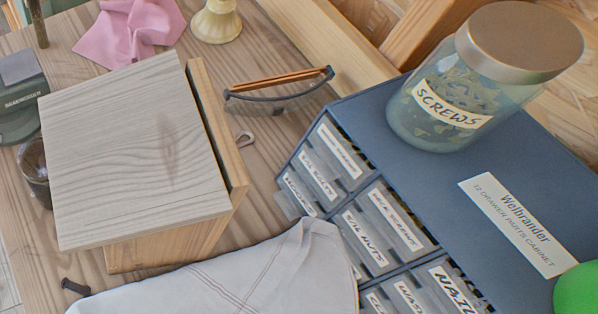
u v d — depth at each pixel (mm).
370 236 501
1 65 676
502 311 349
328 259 532
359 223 504
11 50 812
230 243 586
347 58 613
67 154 450
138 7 756
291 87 677
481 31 332
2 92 660
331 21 616
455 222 384
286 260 546
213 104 411
